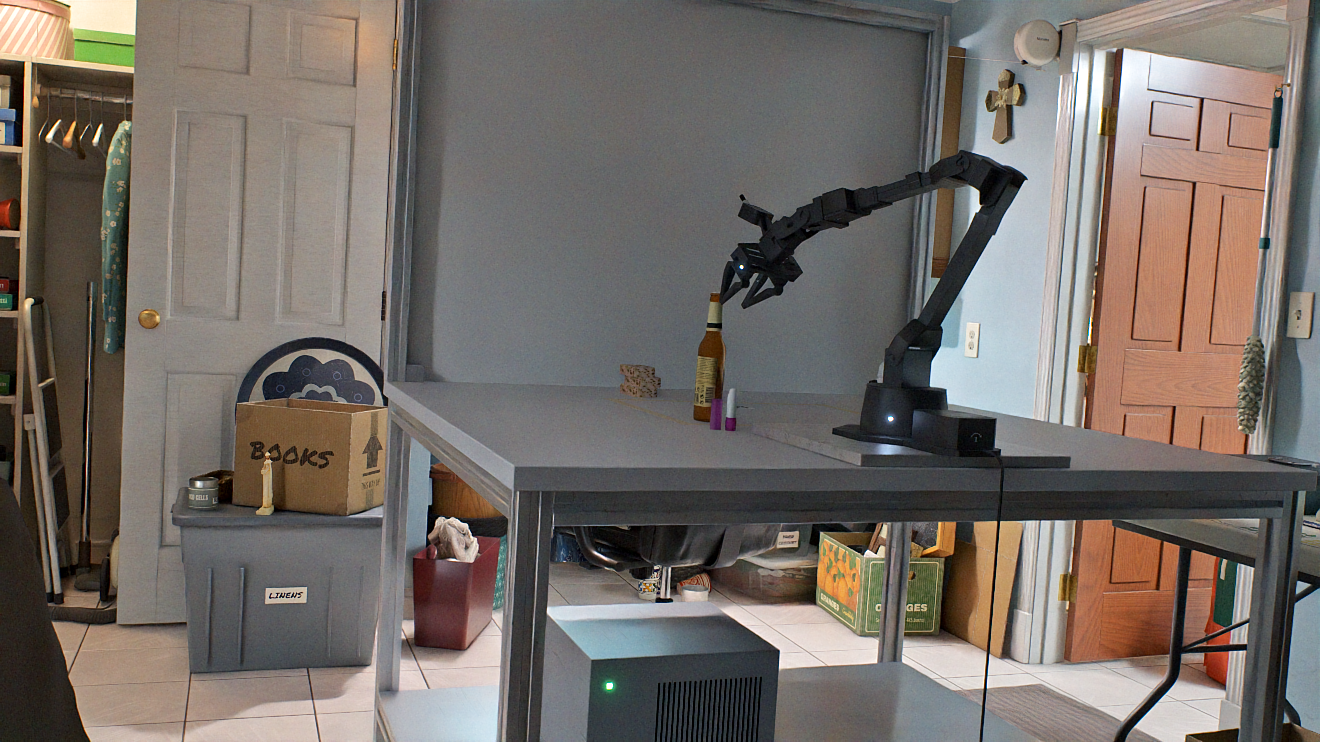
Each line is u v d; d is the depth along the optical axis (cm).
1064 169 379.2
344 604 341.4
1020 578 392.4
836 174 291.7
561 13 264.7
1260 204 404.6
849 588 418.7
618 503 152.6
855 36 290.4
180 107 361.6
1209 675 385.7
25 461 399.3
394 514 256.5
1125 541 394.5
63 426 430.7
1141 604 399.2
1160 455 202.6
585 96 268.2
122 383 436.0
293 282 376.7
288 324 377.2
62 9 395.7
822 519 162.9
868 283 297.3
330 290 380.6
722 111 279.9
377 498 353.8
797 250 289.7
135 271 361.1
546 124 265.6
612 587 456.2
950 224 440.0
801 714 259.5
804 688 277.1
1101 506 180.7
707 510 157.7
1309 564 213.9
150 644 354.0
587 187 270.1
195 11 360.9
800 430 189.9
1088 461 187.6
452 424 184.8
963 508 172.0
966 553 418.5
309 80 373.7
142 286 362.1
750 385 288.4
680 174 277.6
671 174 276.8
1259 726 195.2
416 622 366.3
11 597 48.6
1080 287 382.4
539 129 265.2
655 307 278.2
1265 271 299.5
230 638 332.5
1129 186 382.1
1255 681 197.1
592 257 271.9
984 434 169.9
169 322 365.5
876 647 397.4
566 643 222.7
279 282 376.0
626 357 276.7
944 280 180.1
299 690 322.8
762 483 158.2
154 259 362.6
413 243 257.6
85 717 294.5
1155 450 210.2
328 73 375.4
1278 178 300.8
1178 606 266.2
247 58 367.6
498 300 265.2
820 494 162.5
